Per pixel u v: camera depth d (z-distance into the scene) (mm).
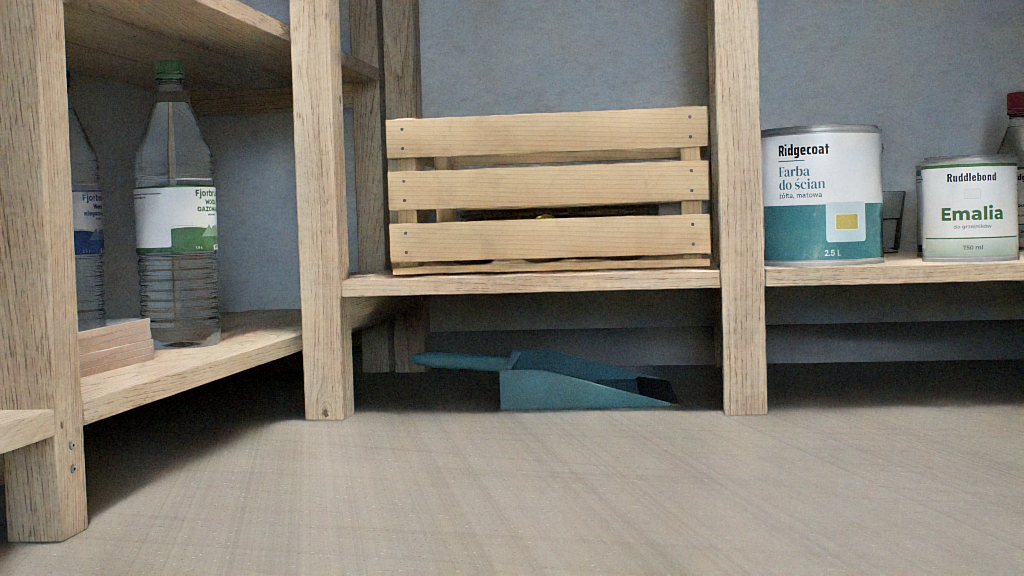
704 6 1965
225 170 2082
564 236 1521
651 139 1501
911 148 1934
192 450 1345
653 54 1979
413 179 1542
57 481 954
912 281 1428
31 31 939
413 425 1466
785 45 1951
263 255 2080
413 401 1667
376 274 1667
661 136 1500
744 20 1437
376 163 1994
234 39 1508
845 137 1471
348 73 1877
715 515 977
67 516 965
